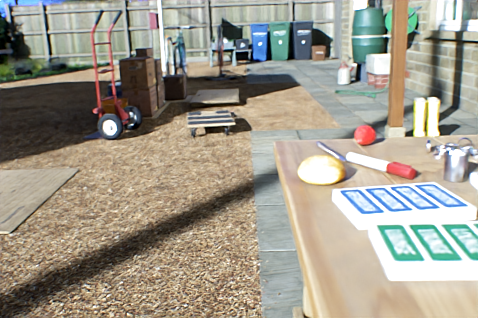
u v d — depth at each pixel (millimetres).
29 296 2000
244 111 6047
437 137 1034
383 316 417
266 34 13808
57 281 2113
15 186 3386
